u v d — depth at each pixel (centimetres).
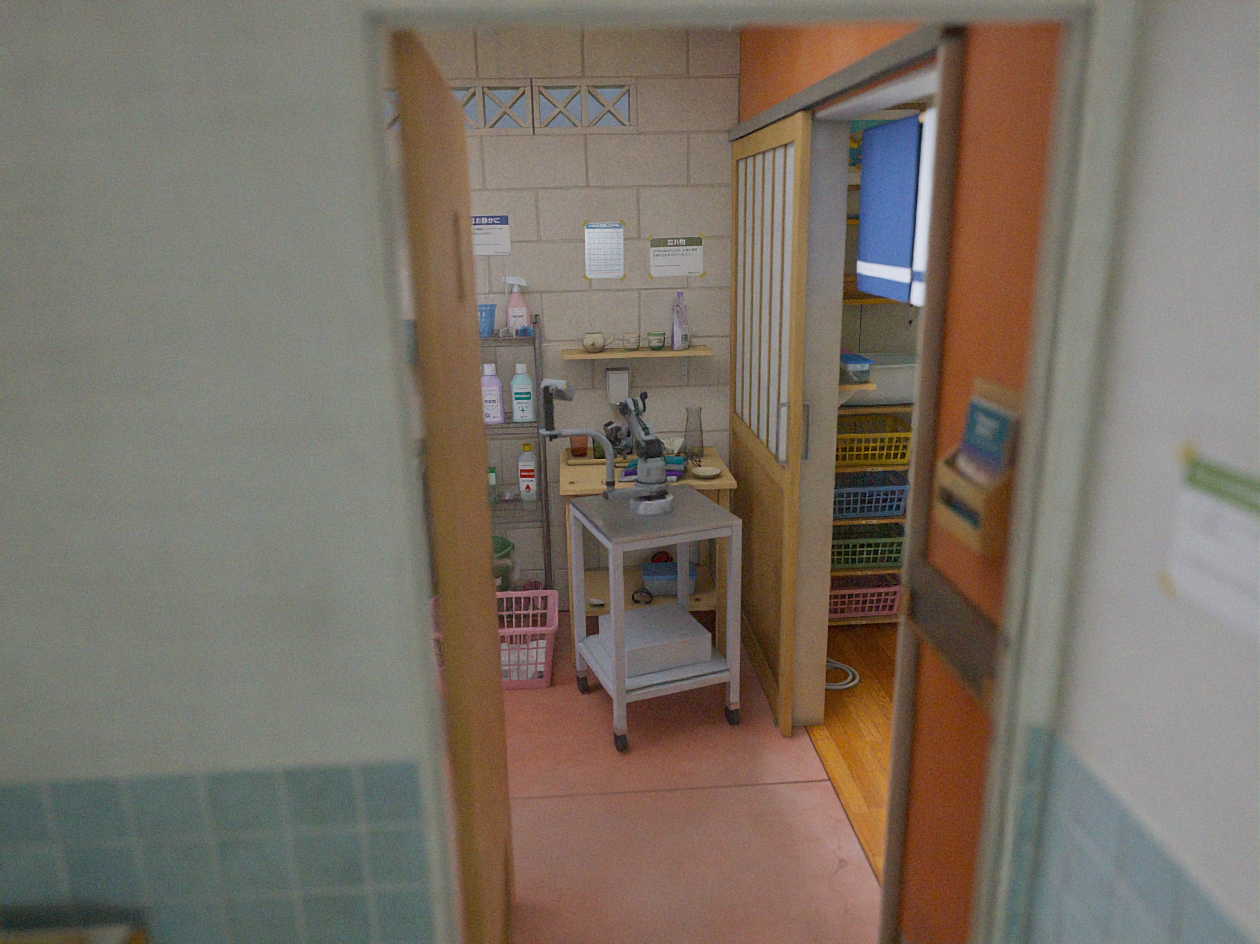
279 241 100.1
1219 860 91.4
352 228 100.2
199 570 109.9
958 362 159.7
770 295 292.6
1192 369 92.6
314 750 117.6
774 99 288.7
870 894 228.3
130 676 113.1
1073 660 117.0
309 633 113.1
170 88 95.2
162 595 110.4
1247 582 85.9
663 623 309.9
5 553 107.7
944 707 171.7
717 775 278.2
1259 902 86.1
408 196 106.6
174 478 106.6
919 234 211.3
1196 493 92.5
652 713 313.8
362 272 101.5
